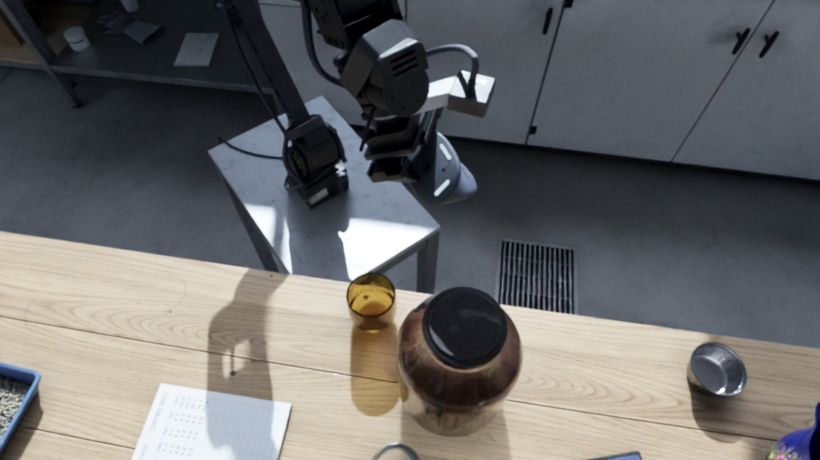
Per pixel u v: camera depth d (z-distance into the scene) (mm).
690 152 2047
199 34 2322
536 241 2028
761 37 1596
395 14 562
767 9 1527
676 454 755
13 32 2414
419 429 778
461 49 557
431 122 651
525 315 877
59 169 2239
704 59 1694
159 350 846
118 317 878
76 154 2285
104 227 2074
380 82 516
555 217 2089
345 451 761
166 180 2202
